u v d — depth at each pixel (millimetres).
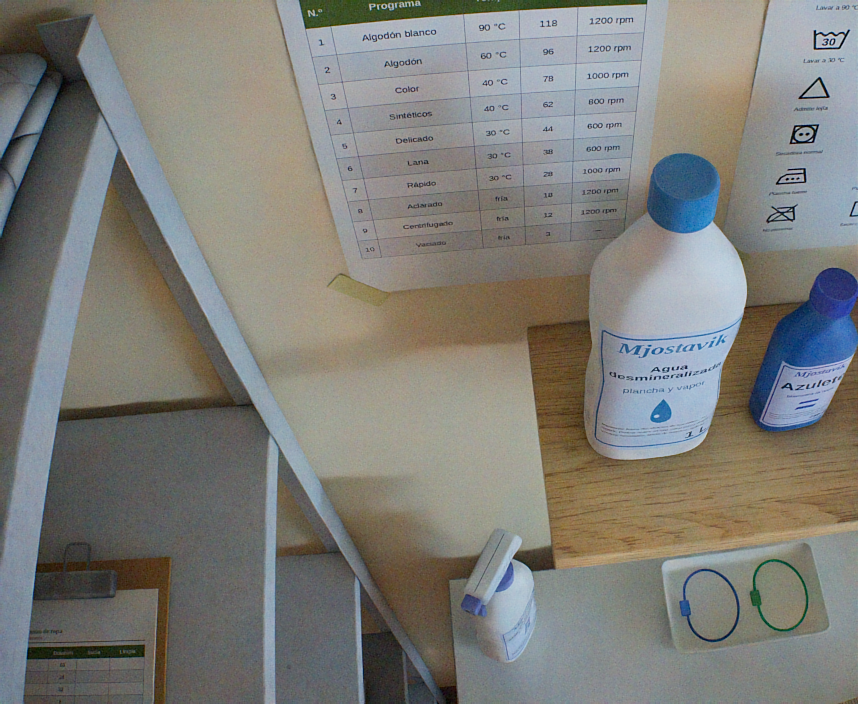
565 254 657
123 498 694
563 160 575
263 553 677
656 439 637
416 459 901
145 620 636
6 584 300
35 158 411
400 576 1186
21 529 318
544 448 670
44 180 402
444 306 692
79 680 606
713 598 1117
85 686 604
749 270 706
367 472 912
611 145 569
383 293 664
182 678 619
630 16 485
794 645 1089
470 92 516
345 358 733
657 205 461
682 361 553
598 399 603
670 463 667
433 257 639
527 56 500
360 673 986
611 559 635
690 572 1135
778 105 557
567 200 608
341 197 574
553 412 686
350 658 983
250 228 586
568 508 645
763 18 498
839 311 560
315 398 779
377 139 536
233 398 738
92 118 426
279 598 1016
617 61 512
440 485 960
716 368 578
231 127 510
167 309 644
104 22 430
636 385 575
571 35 491
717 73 531
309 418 806
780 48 517
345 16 457
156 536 678
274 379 744
